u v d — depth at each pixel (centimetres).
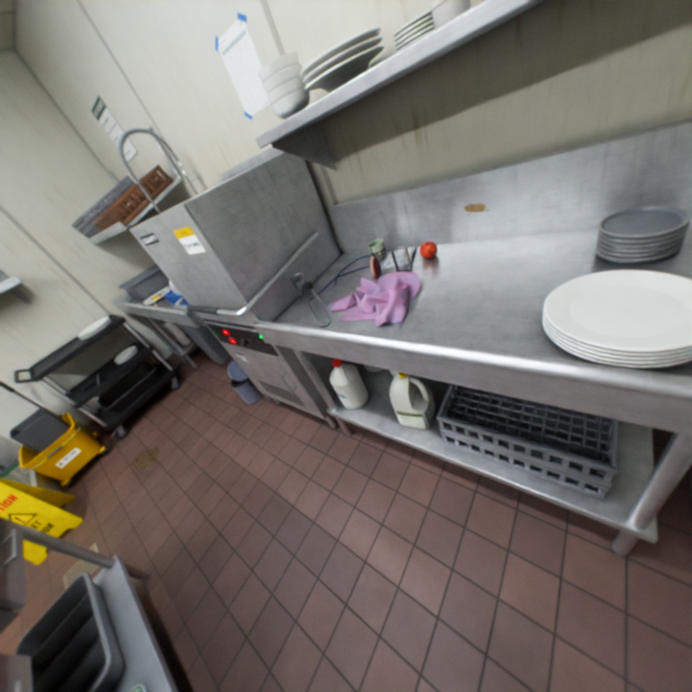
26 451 235.3
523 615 93.3
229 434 211.6
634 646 81.4
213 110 150.8
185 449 217.4
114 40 156.3
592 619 87.6
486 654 90.2
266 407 218.8
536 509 112.4
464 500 123.9
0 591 81.3
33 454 238.4
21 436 223.6
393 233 134.1
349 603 112.3
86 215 211.9
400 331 90.0
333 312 115.0
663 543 93.7
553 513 109.6
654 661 78.5
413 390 121.7
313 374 139.1
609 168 81.1
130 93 177.4
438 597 104.1
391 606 107.0
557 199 92.1
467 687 86.8
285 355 137.4
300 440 182.4
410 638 99.0
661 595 86.2
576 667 82.3
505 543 108.3
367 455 157.1
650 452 92.1
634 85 72.5
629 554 94.7
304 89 98.3
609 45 70.6
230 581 134.7
